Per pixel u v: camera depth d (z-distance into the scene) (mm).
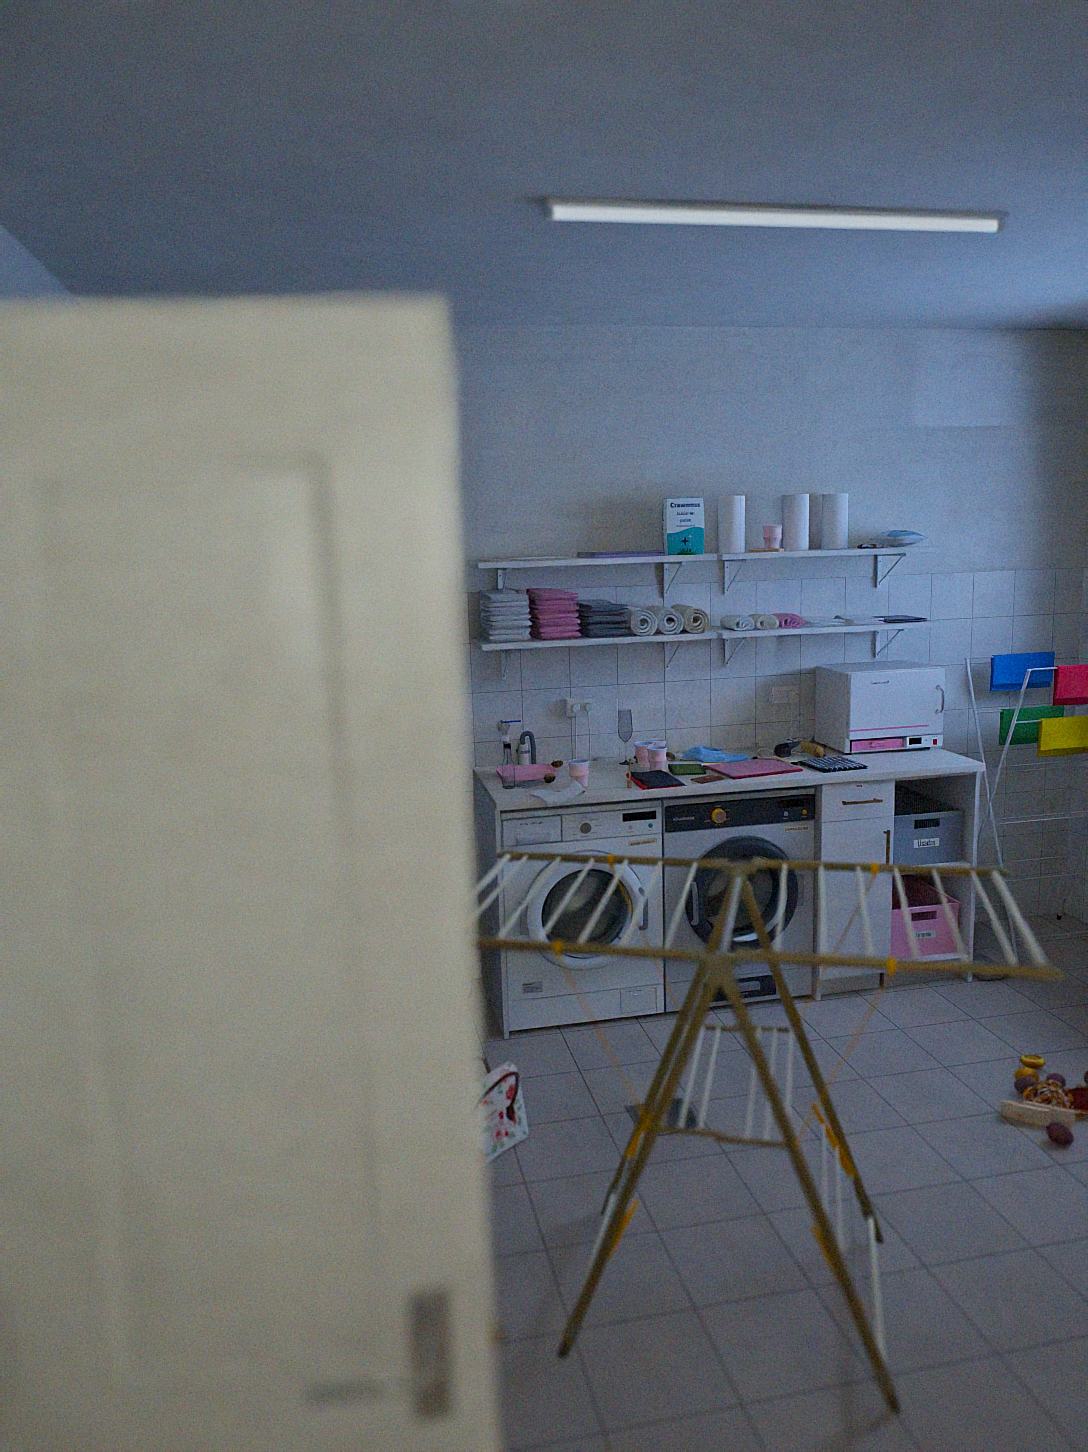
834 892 4152
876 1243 2799
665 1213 2947
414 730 991
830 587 4583
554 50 1794
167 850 991
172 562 947
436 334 933
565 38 1752
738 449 4399
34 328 900
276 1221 1066
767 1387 2341
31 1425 1073
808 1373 2377
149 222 2684
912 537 4344
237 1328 1082
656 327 4248
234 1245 1066
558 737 4447
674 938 4087
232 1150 1048
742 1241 2822
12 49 1732
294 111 2017
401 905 1019
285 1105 1046
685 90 1974
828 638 4620
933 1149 3210
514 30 1719
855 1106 3460
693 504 4218
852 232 2970
